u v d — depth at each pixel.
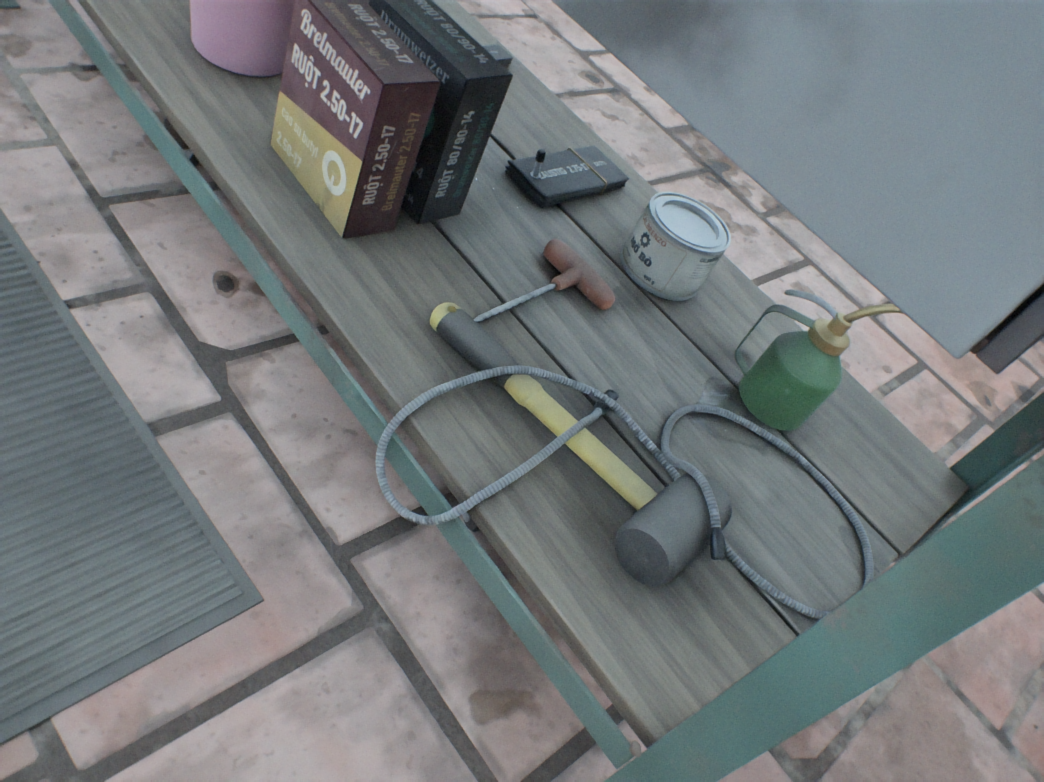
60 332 0.859
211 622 0.722
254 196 0.804
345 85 0.733
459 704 0.757
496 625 0.823
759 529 0.754
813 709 0.459
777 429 0.864
